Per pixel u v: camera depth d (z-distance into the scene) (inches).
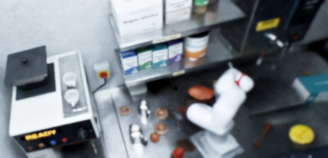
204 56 53.88
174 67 53.70
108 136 64.16
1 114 54.72
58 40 57.99
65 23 54.87
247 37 51.85
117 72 68.03
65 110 46.82
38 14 52.52
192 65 52.98
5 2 49.75
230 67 63.78
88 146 59.85
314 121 55.46
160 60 53.06
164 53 51.67
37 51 51.39
